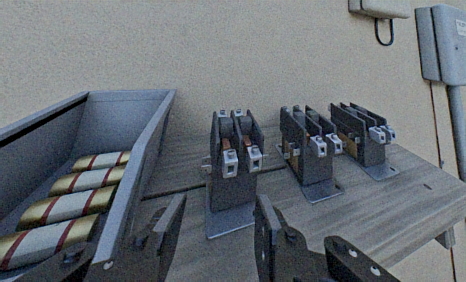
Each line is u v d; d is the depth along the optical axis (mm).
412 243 125
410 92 440
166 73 233
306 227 121
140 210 121
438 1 586
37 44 189
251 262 99
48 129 128
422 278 353
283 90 298
